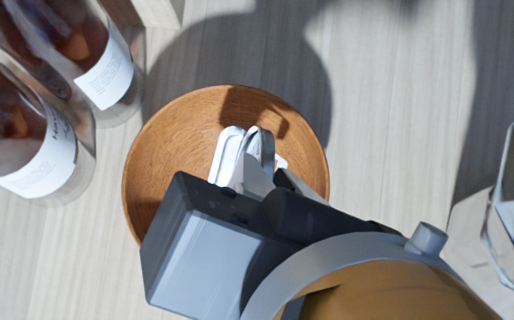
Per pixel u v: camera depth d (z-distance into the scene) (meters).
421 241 0.238
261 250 0.260
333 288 0.218
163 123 0.487
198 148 0.509
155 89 0.538
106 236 0.521
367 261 0.227
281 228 0.268
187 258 0.257
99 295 0.513
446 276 0.225
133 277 0.514
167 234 0.265
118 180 0.527
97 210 0.525
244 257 0.260
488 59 0.522
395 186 0.510
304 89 0.529
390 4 0.535
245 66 0.535
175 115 0.489
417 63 0.525
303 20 0.538
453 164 0.510
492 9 0.528
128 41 0.546
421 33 0.529
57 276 0.518
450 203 0.505
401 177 0.511
